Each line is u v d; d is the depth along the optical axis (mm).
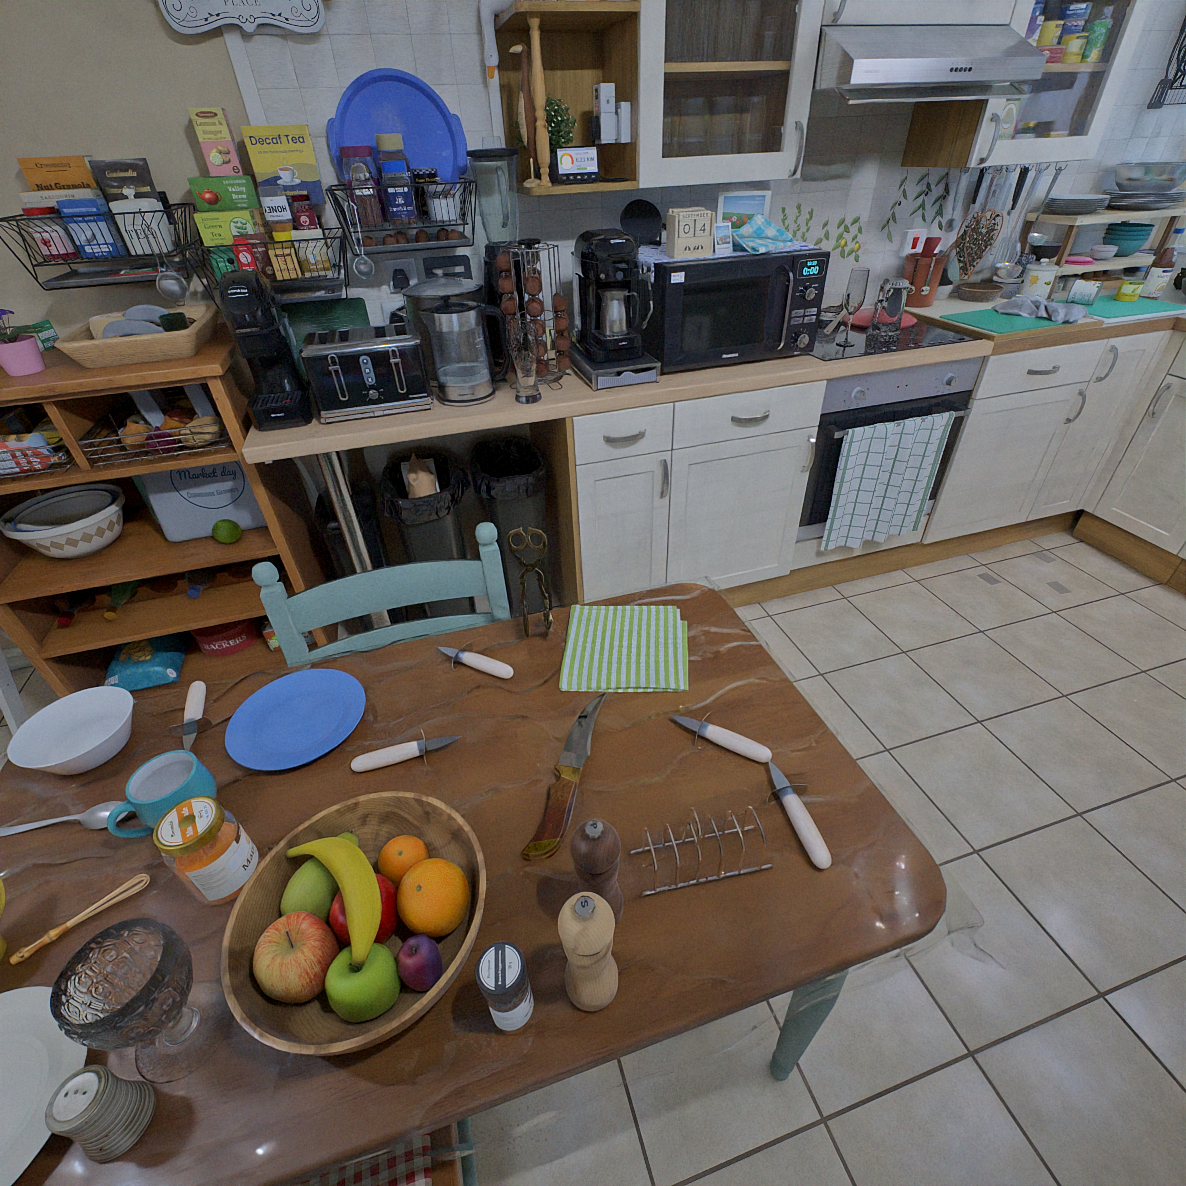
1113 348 2040
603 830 590
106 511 1675
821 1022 938
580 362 1779
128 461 1532
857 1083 1144
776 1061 1116
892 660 2055
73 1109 500
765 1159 1064
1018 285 2326
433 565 1135
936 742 1773
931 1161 1054
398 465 1959
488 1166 1070
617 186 1608
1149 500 2281
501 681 993
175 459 1530
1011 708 1866
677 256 1640
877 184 2111
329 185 1633
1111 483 2392
